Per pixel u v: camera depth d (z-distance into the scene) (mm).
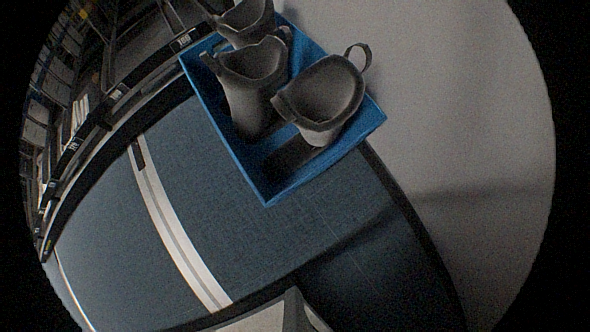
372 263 482
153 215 521
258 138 522
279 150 499
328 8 296
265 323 312
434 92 224
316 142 406
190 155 570
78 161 405
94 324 346
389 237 499
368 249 493
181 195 540
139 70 393
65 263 433
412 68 236
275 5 431
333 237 506
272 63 335
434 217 377
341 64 256
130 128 514
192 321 434
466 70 152
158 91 494
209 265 489
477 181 213
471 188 231
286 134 565
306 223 517
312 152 484
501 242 174
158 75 462
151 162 566
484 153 181
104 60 384
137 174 555
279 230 514
